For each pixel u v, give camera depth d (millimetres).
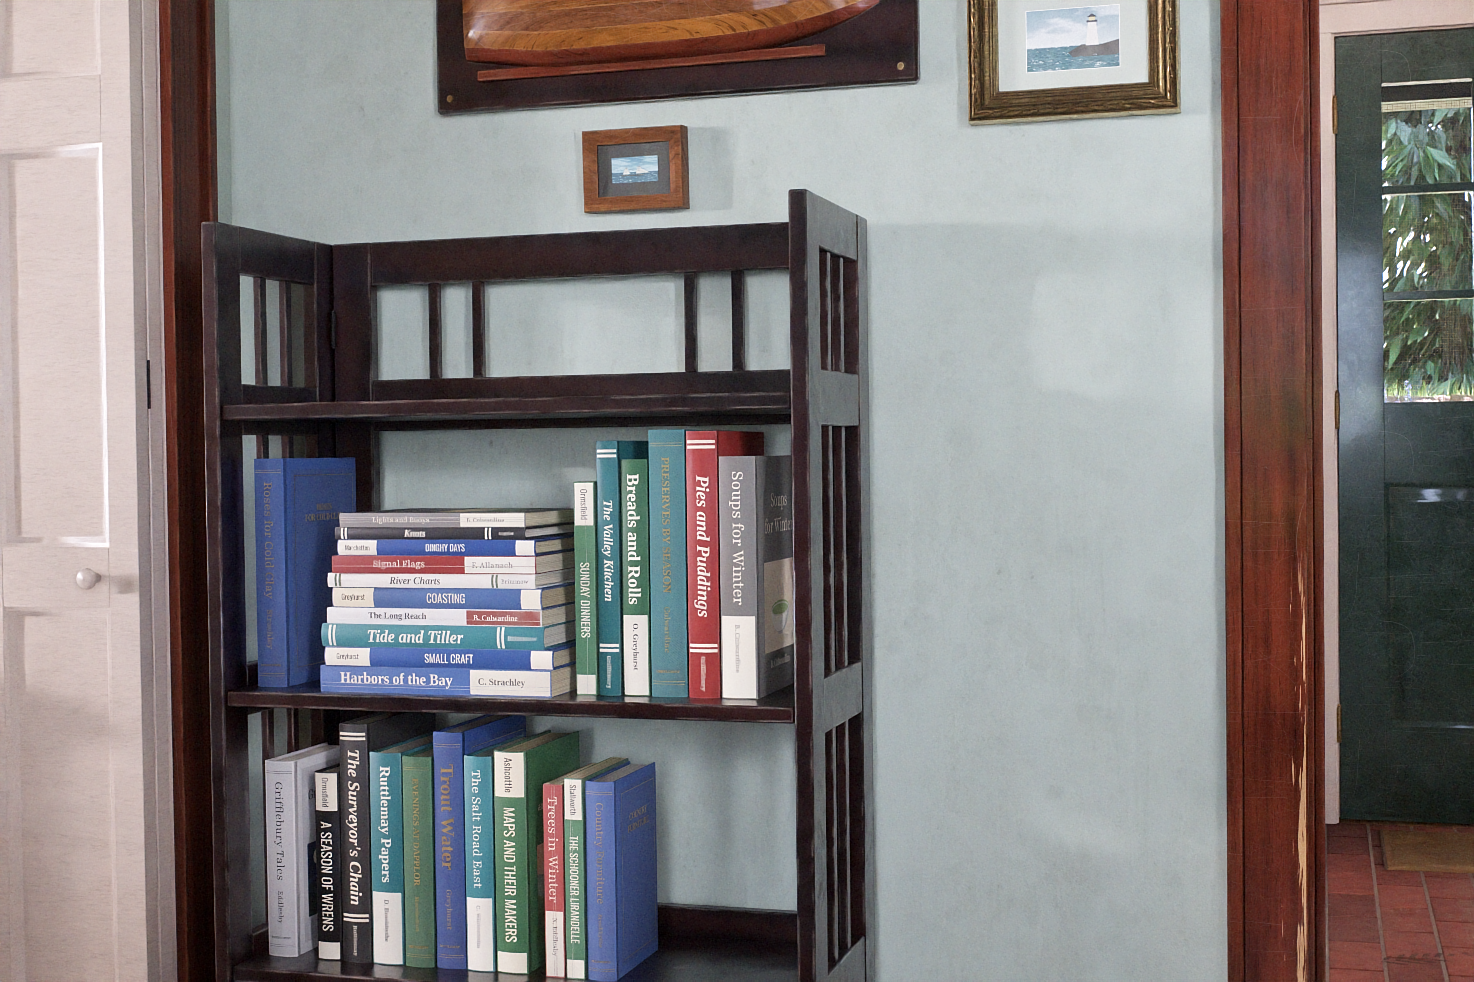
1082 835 2219
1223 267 2133
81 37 2342
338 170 2481
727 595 2069
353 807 2212
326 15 2481
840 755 2150
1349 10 4747
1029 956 2241
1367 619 4785
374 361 2435
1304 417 2120
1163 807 2192
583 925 2132
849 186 2283
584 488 2115
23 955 2394
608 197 2350
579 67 2350
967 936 2262
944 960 2271
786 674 2175
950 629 2259
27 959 2395
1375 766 4787
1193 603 2176
